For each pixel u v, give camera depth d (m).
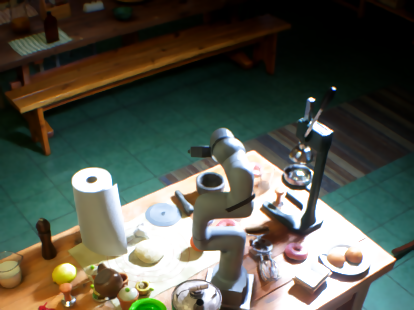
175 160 4.112
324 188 3.897
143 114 4.534
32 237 3.575
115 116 4.516
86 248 2.215
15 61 3.596
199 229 1.739
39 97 3.866
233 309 2.013
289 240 2.247
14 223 3.665
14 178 3.983
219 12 5.215
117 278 1.957
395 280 3.333
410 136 4.360
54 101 3.888
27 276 2.118
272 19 4.780
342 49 5.396
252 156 2.622
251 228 2.260
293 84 4.887
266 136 4.317
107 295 1.967
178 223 2.310
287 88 4.837
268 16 4.824
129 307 1.973
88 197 2.017
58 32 3.877
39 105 3.839
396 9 5.586
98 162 4.099
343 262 2.136
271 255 2.191
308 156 2.112
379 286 3.301
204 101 4.672
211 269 2.119
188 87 4.830
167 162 4.096
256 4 5.014
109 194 2.038
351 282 2.099
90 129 4.392
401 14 5.498
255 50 5.002
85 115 4.531
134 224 2.306
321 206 2.387
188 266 2.148
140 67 4.147
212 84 4.868
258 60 5.033
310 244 2.233
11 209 3.758
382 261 2.172
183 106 4.617
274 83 4.893
